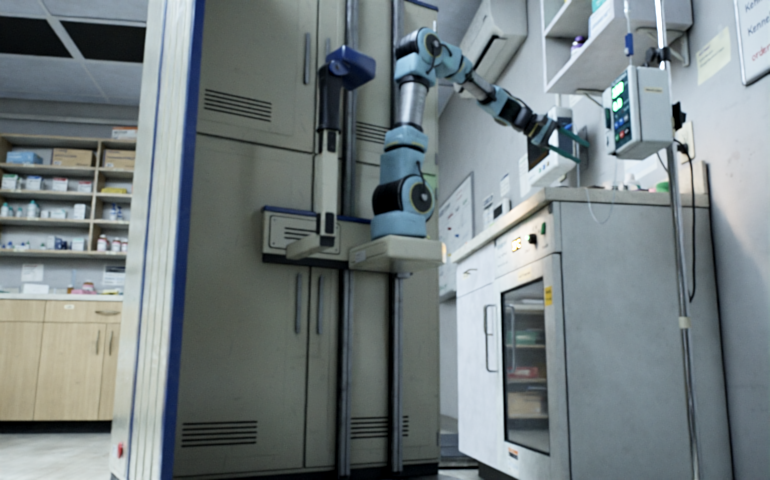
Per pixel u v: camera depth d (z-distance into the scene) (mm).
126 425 1365
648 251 1814
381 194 1526
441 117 5538
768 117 1653
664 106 1552
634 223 1824
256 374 1478
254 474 1444
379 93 1772
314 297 1580
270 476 1464
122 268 5160
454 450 3113
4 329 4391
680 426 1730
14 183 4991
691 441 1470
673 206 1575
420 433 1661
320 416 1538
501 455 2137
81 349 4437
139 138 1635
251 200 1541
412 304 1713
